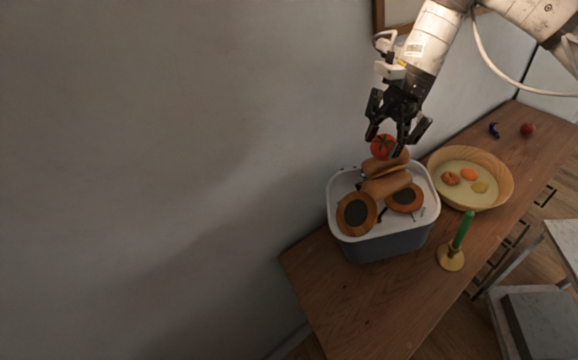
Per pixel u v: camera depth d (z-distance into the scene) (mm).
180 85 320
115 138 304
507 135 1041
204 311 583
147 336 506
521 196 783
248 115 403
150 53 285
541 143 997
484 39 801
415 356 1061
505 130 1070
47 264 326
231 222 497
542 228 714
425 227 517
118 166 322
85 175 304
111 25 254
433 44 336
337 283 580
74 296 370
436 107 826
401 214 521
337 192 569
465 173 780
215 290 570
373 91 423
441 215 728
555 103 1203
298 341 1070
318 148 552
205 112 357
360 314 530
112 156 312
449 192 736
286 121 458
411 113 381
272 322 847
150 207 376
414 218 513
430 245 654
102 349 450
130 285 421
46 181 283
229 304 633
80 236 334
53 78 247
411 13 516
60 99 258
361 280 585
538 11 298
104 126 292
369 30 476
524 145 987
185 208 415
